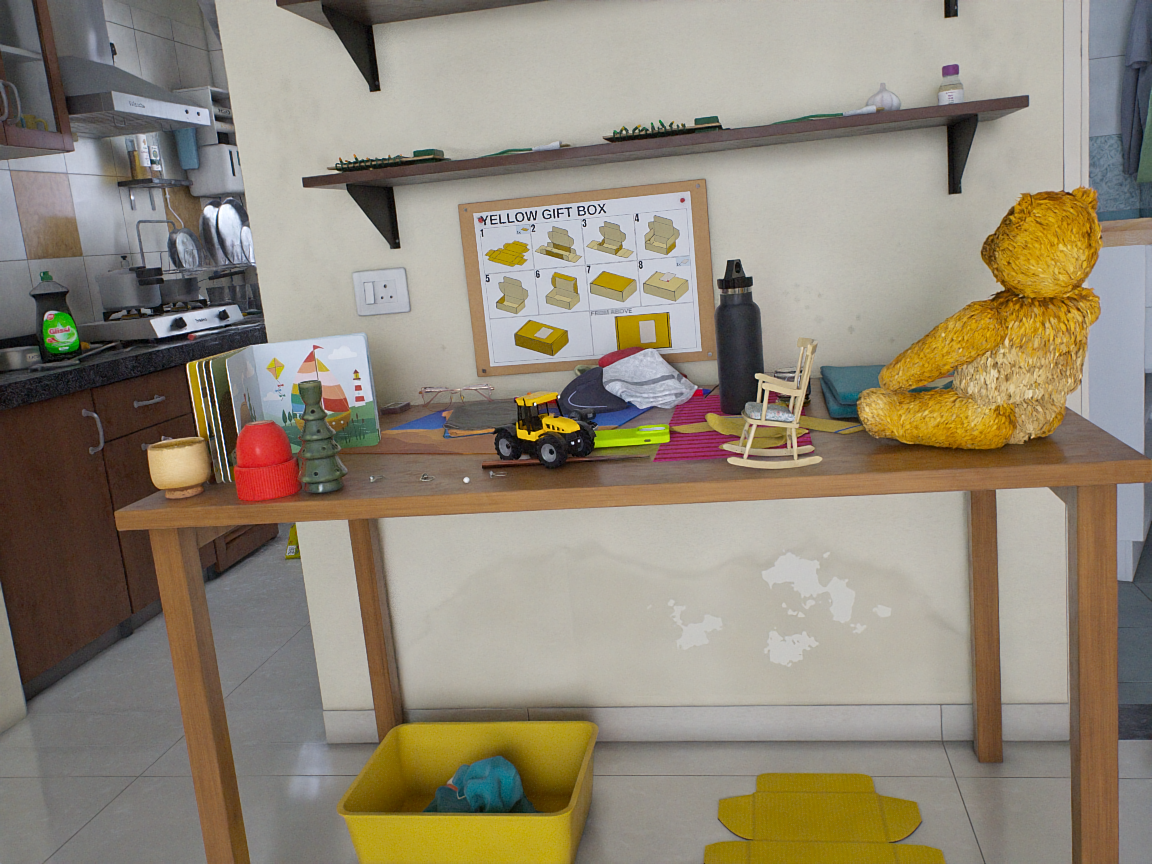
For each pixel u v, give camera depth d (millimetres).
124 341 3815
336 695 2284
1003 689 2030
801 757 2053
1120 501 2760
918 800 1871
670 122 1922
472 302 2043
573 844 1756
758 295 1958
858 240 1908
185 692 1476
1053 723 2020
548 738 1995
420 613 2210
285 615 3156
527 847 1711
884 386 1323
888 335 1933
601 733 2187
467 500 1316
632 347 1974
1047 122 1816
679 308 1976
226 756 1516
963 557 1992
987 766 1961
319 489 1384
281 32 2011
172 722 2492
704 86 1899
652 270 1970
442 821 1722
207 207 4170
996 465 1204
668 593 2107
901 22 1823
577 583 2136
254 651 2891
